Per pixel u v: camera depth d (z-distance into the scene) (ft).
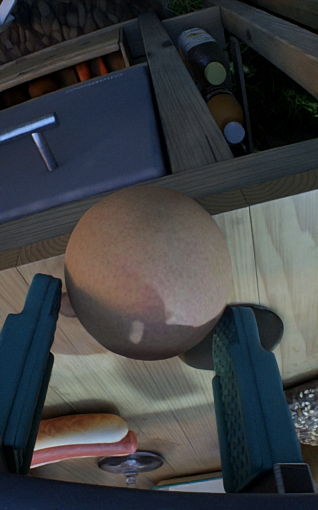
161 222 0.426
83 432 0.957
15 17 2.758
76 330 0.781
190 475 1.578
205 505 0.260
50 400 0.990
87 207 0.751
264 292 0.743
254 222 0.620
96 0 2.734
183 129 0.963
